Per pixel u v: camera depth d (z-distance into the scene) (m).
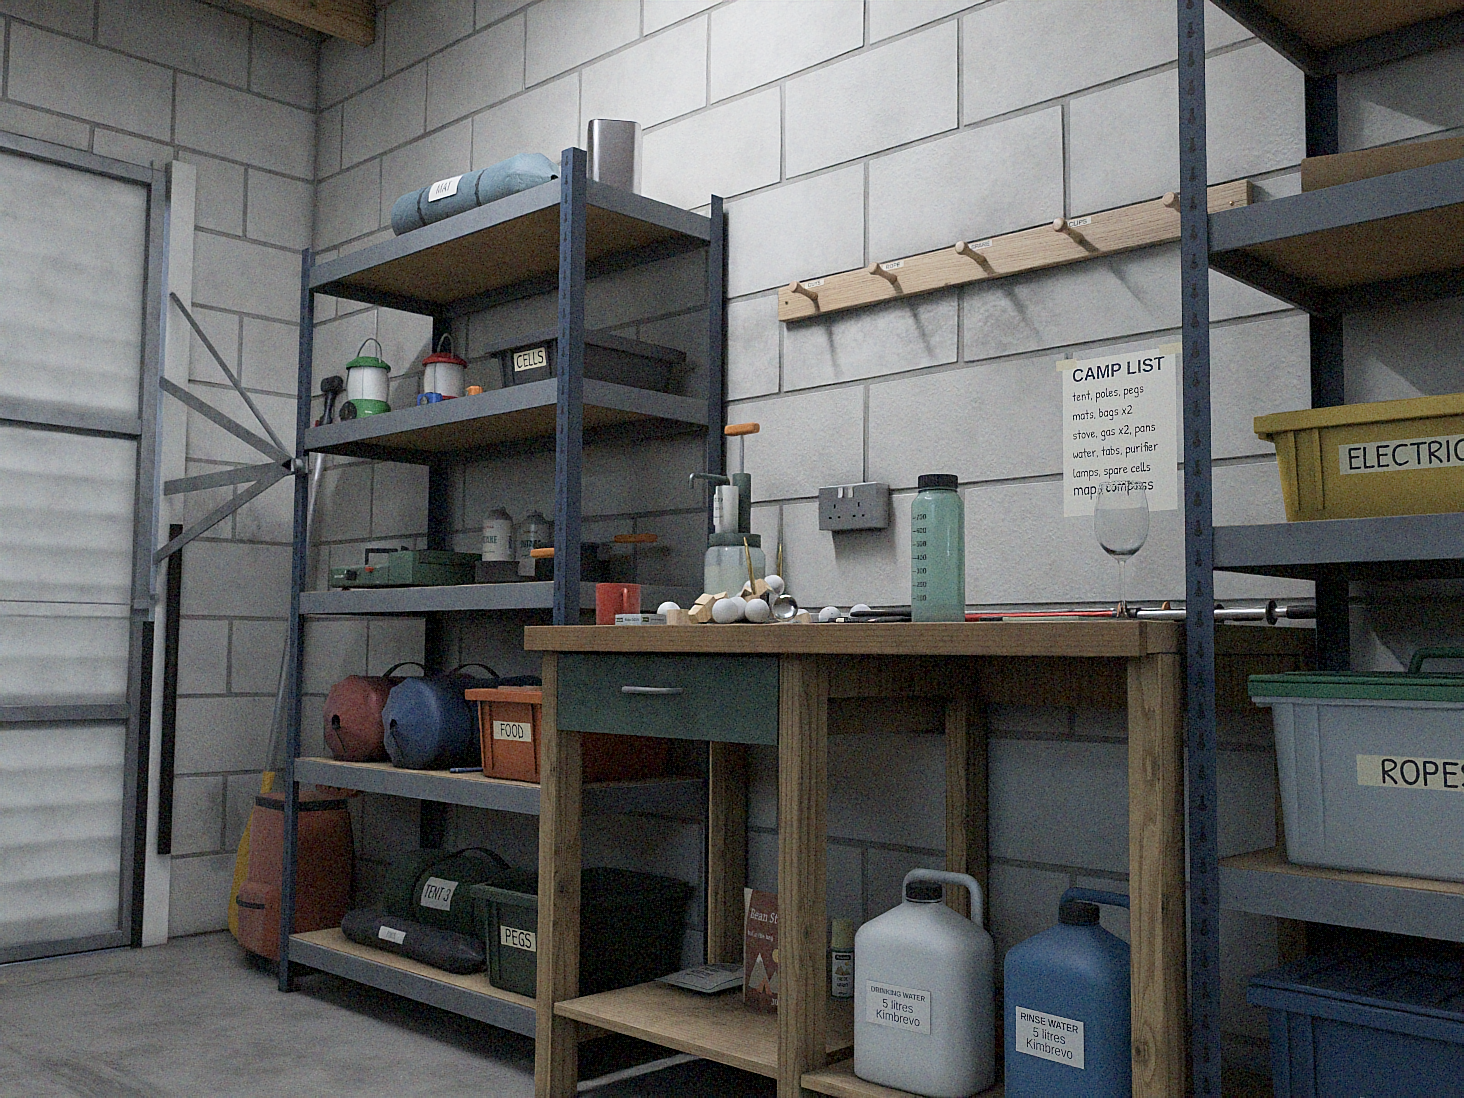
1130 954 1.731
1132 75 2.382
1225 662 1.875
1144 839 1.726
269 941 3.458
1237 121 2.242
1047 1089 1.872
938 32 2.672
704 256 3.087
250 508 4.116
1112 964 1.842
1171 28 2.332
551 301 3.458
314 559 4.187
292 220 4.256
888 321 2.715
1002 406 2.521
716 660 2.260
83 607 3.753
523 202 2.831
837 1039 2.283
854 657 2.239
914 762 2.611
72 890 3.701
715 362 2.987
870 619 2.171
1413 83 2.056
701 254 3.094
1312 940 2.028
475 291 3.591
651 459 3.168
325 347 4.215
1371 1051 1.622
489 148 3.680
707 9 3.130
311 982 3.409
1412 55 2.059
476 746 3.091
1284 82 2.191
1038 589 2.447
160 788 3.814
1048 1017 1.876
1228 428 2.222
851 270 2.792
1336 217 1.658
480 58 3.733
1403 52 2.036
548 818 2.534
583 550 3.032
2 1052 2.802
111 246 3.850
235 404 4.097
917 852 2.599
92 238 3.813
